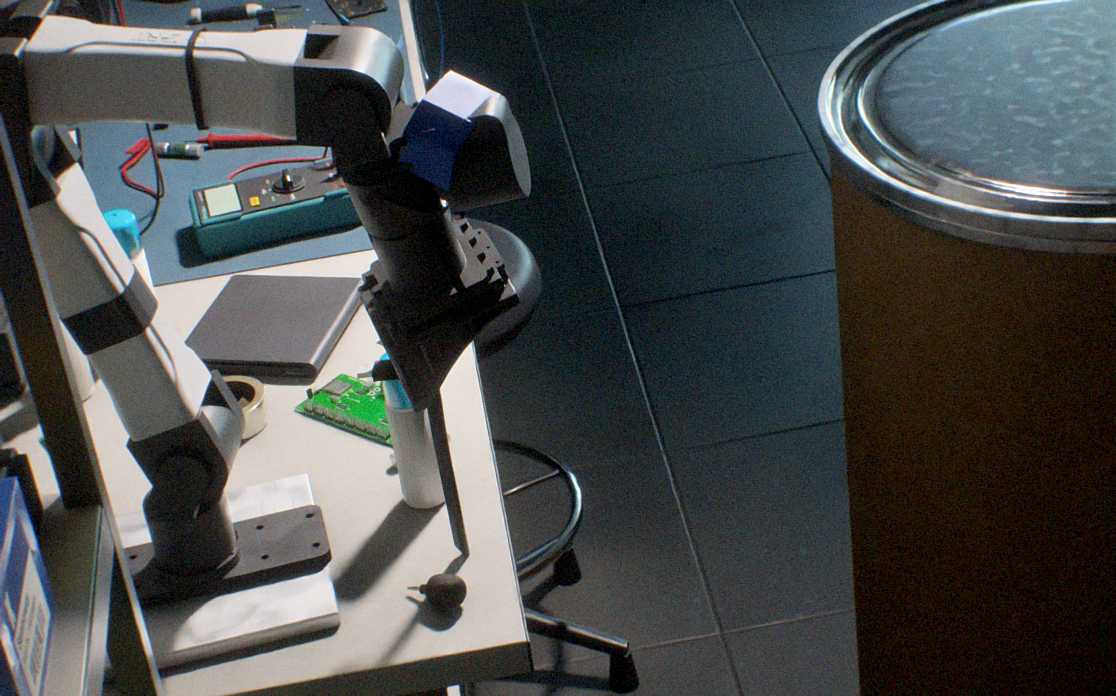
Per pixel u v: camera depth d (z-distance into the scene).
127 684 1.438
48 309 1.288
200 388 1.552
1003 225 1.973
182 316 2.002
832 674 2.820
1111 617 2.185
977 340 2.069
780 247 3.790
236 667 1.555
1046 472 2.111
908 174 2.078
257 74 1.383
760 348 3.517
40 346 1.298
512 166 1.407
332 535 1.679
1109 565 2.151
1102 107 2.132
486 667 1.549
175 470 1.542
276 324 1.935
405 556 1.644
